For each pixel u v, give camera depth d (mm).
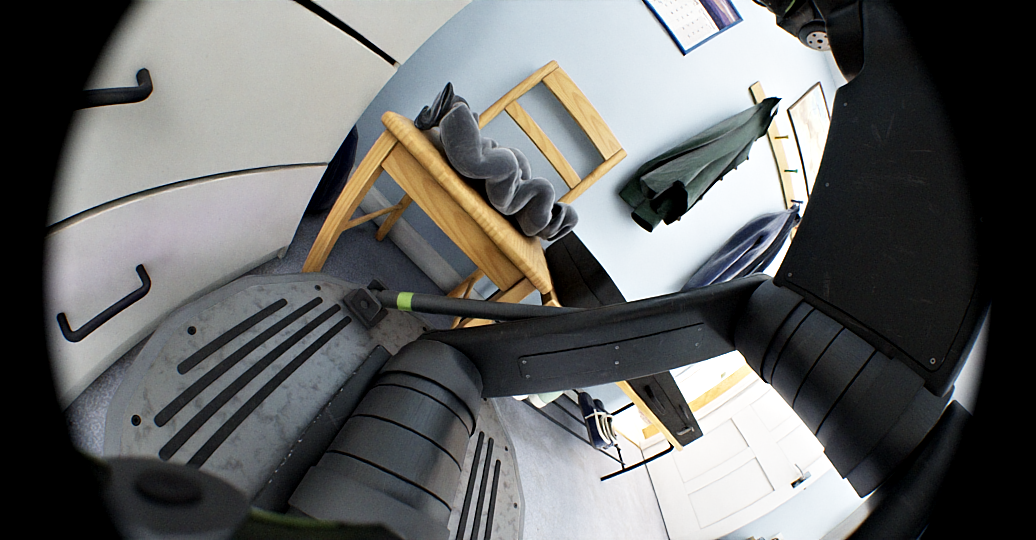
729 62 511
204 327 113
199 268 175
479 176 359
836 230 109
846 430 60
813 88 434
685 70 562
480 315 283
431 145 360
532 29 545
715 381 3589
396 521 91
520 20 530
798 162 632
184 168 90
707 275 800
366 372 217
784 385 136
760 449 973
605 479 916
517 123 631
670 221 732
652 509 1104
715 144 544
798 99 495
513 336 245
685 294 226
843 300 96
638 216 783
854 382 67
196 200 124
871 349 62
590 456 1009
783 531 524
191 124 73
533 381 265
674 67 563
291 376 172
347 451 119
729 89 563
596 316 235
